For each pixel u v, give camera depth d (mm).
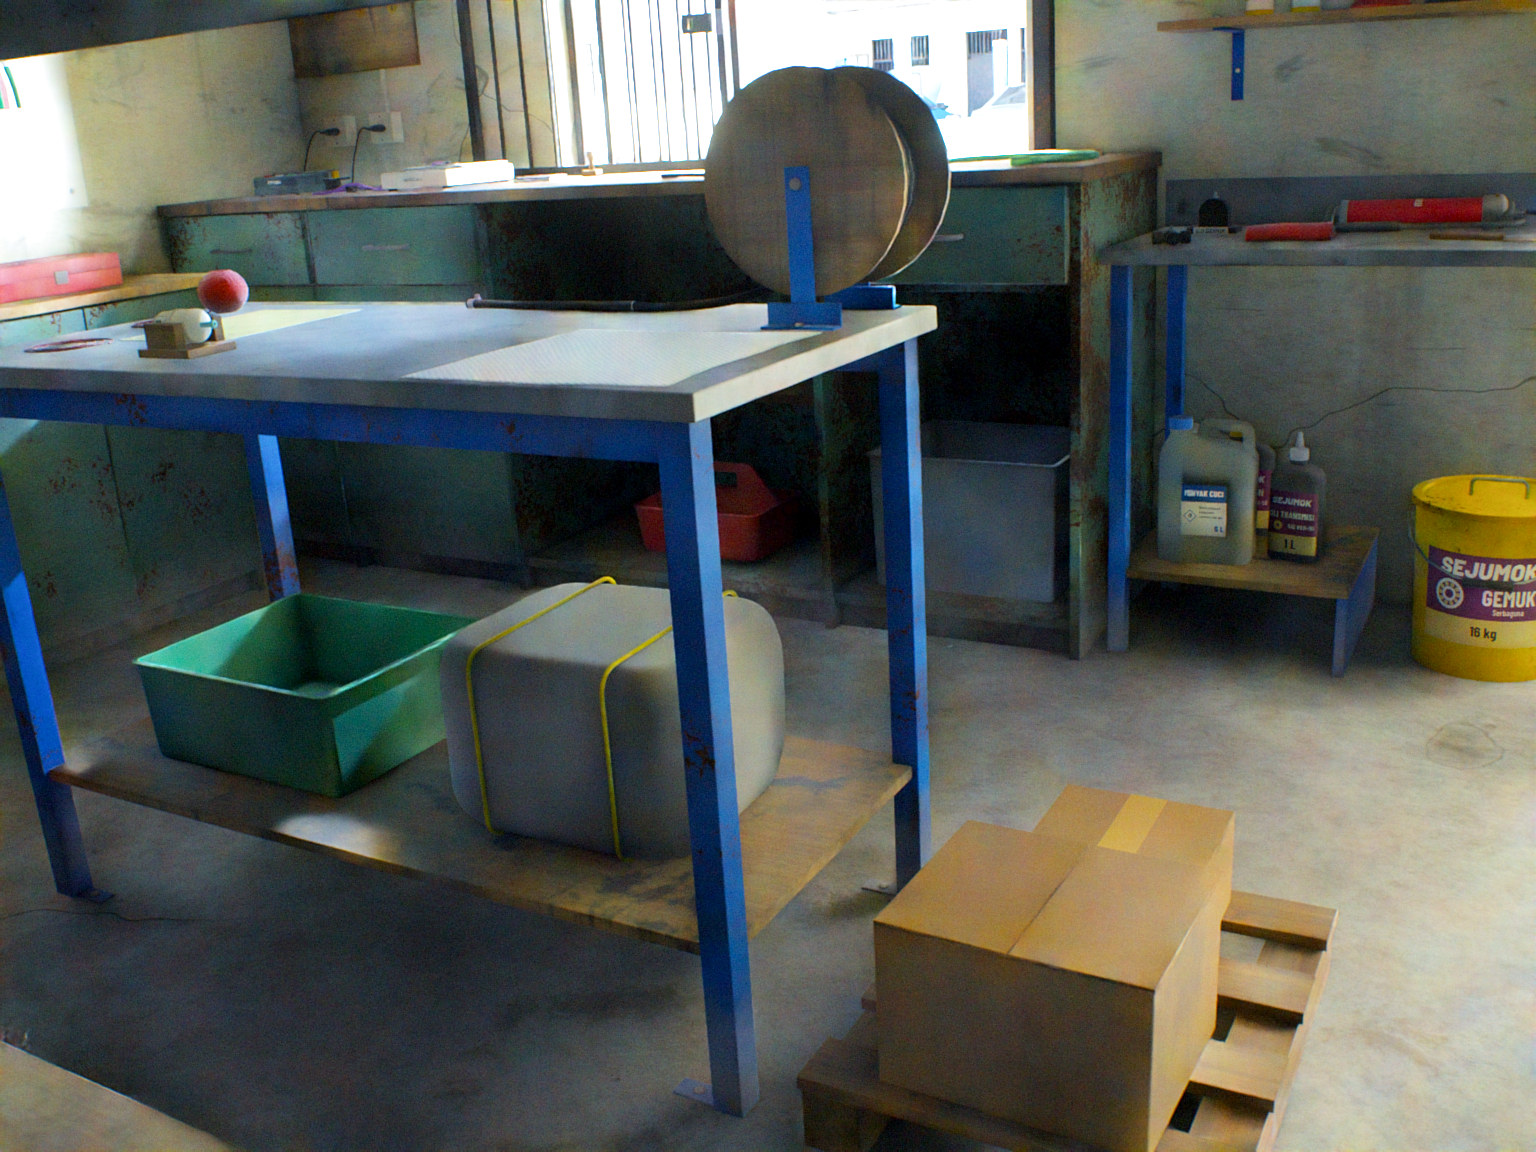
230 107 4050
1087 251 2744
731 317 1885
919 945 1485
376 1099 1728
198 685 2102
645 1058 1778
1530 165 2782
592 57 22211
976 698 2800
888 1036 1542
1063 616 2963
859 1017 1834
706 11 3628
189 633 3462
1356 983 1830
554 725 1779
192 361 1815
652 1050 1793
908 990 1510
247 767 2108
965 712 2738
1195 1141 1439
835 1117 1573
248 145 4120
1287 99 2965
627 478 3975
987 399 3472
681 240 3757
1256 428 3193
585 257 3713
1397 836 2182
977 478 3034
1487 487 2807
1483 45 2761
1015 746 2580
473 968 1994
